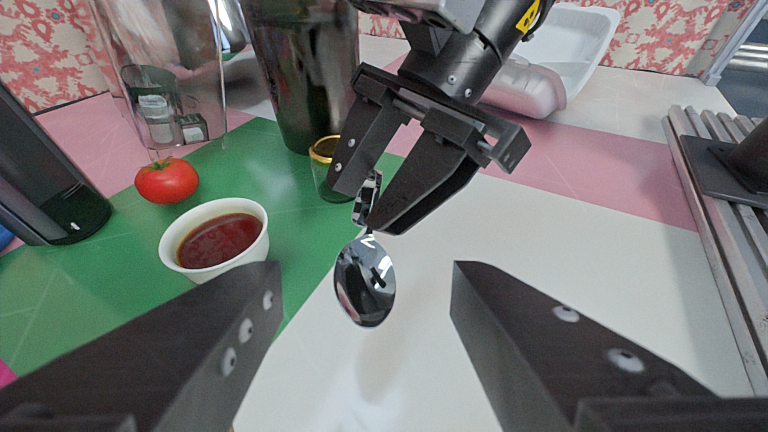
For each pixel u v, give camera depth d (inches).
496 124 6.04
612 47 25.98
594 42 20.77
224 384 2.75
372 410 7.54
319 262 10.93
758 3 20.20
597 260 10.96
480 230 12.08
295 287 10.16
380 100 8.07
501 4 6.46
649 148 16.59
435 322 9.24
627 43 25.18
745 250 9.78
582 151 16.39
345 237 11.82
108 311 9.54
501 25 6.61
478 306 3.56
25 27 18.62
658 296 9.87
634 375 2.40
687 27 23.19
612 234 11.90
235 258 8.47
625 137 17.48
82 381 2.21
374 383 7.99
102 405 2.01
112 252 11.30
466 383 7.99
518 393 2.60
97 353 2.49
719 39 23.03
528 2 6.63
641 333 8.97
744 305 9.10
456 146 6.52
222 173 14.99
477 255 11.15
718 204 11.42
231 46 17.56
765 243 9.99
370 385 7.96
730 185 11.90
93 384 2.18
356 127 8.74
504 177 14.68
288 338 8.89
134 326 2.86
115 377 2.25
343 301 6.46
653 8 23.26
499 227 12.20
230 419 2.88
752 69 23.97
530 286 3.85
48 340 8.87
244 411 7.54
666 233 11.93
